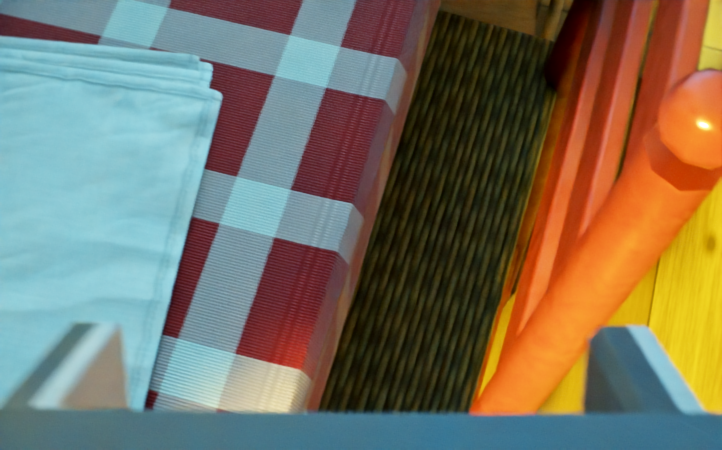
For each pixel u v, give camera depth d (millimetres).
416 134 924
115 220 532
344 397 820
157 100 564
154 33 588
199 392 501
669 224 424
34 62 571
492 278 870
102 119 557
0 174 541
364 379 827
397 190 900
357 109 571
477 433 110
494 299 863
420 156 915
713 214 1431
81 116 558
